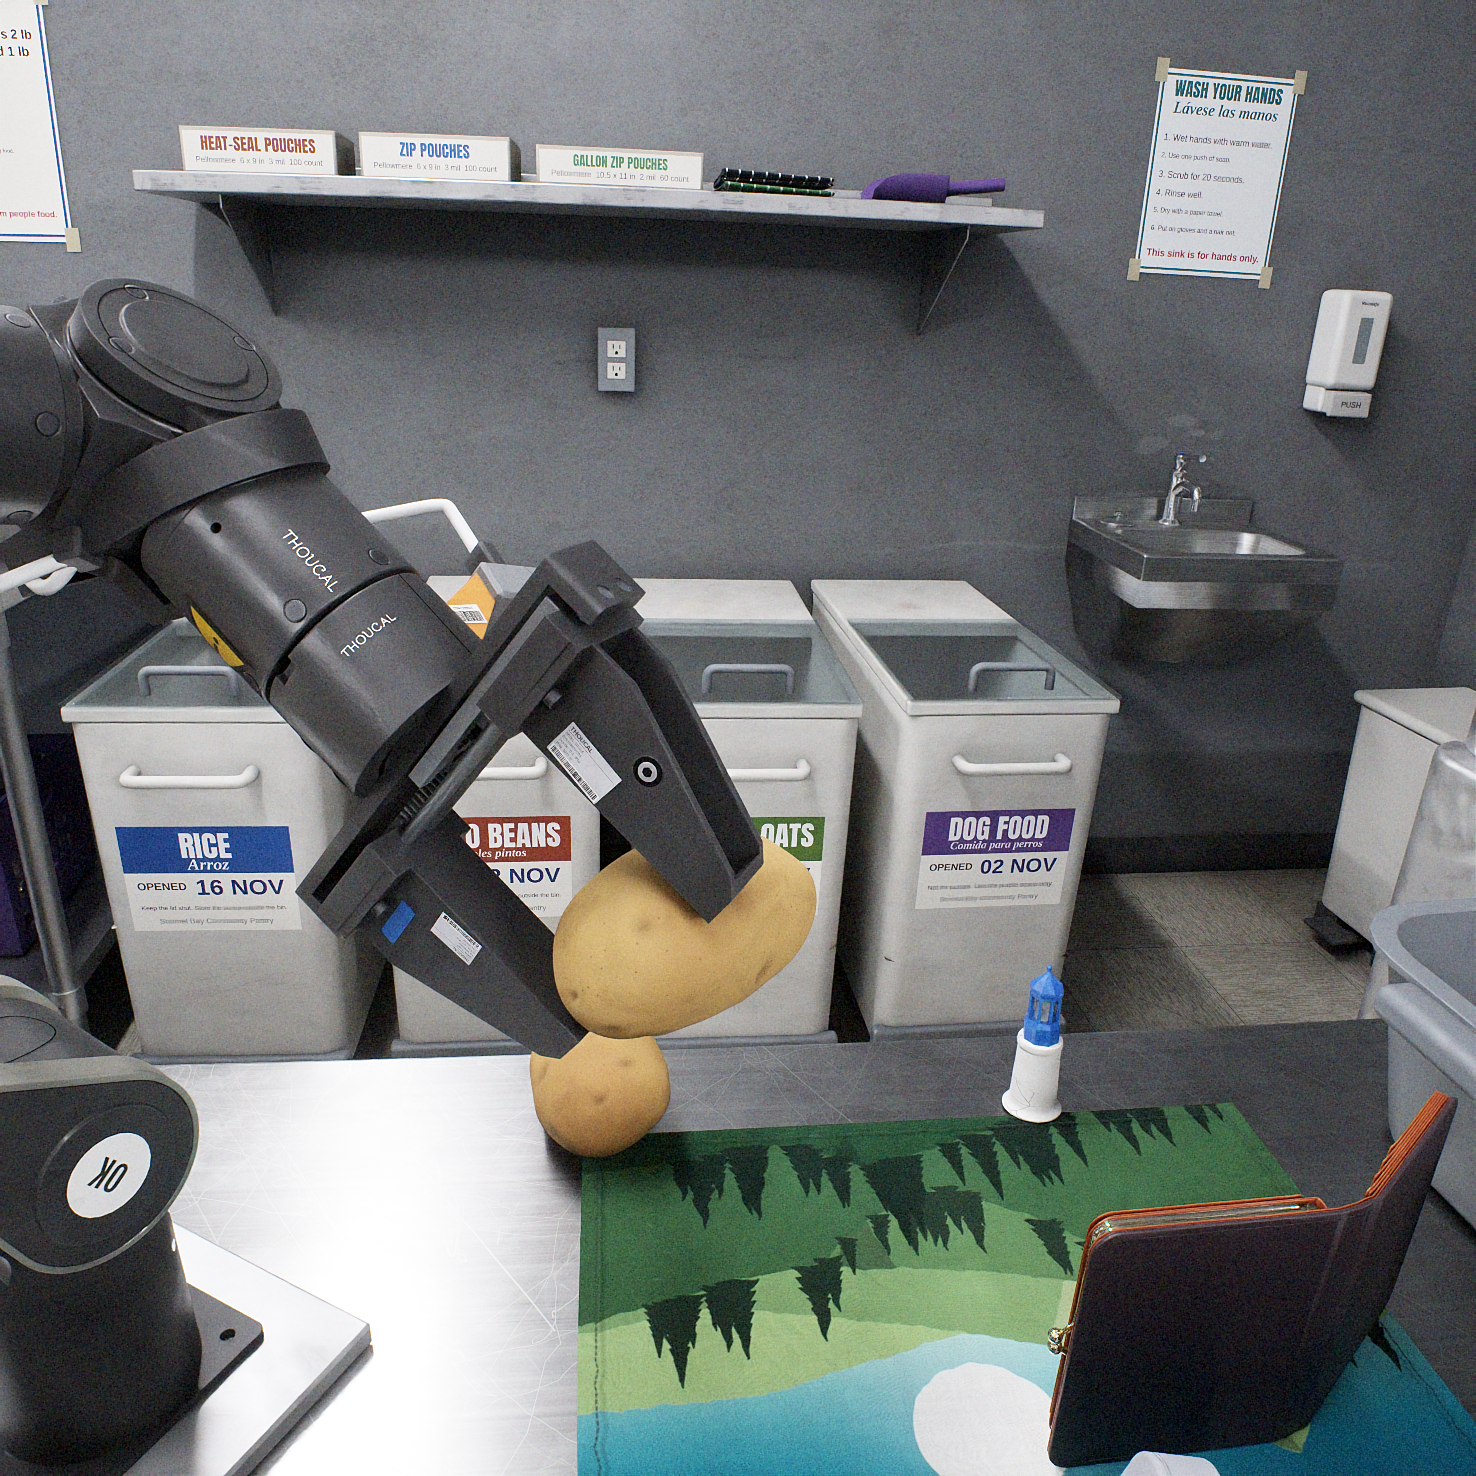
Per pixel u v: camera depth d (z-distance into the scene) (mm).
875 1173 528
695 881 297
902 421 2263
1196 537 2316
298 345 2086
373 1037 2026
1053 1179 528
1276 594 2104
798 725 1629
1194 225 2178
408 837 336
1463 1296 469
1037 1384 426
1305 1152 551
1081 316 2223
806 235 2113
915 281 2165
